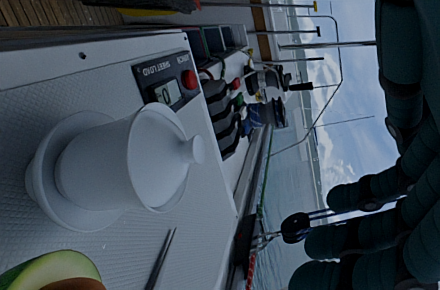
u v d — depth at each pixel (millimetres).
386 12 59
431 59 59
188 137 406
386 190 100
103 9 1475
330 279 73
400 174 100
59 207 172
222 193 514
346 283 72
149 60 331
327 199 103
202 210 414
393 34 62
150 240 279
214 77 718
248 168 851
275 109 905
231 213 548
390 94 86
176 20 1758
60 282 140
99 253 214
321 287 72
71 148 173
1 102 161
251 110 873
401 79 77
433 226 61
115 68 267
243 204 699
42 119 185
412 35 61
